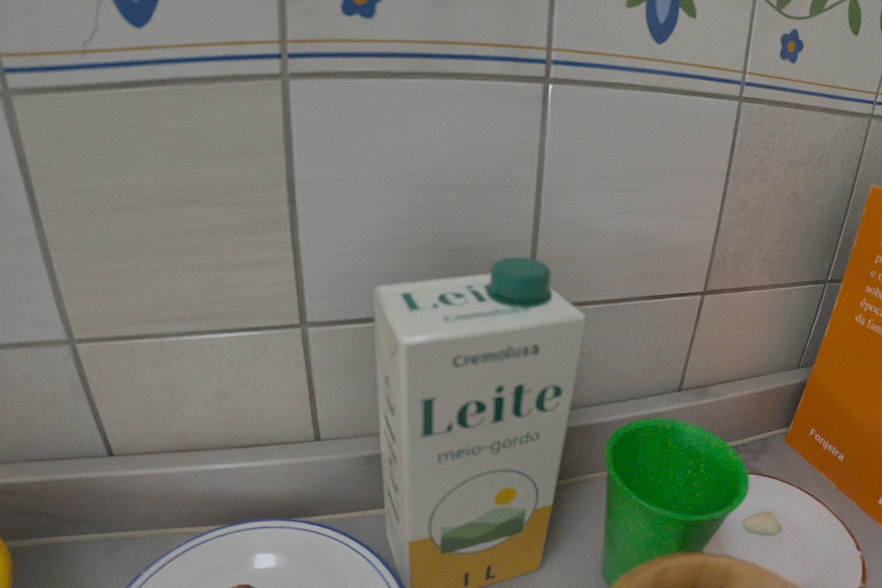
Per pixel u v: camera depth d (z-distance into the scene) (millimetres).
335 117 274
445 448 249
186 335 304
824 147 360
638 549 268
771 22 308
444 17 265
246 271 296
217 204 277
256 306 306
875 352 348
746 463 417
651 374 407
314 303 315
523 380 249
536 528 302
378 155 288
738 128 336
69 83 231
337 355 332
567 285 353
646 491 324
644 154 326
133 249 274
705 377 426
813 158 362
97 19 223
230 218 282
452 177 304
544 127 305
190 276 289
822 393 399
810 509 348
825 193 379
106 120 244
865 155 374
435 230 314
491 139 300
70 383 295
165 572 288
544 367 250
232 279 296
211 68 247
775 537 334
